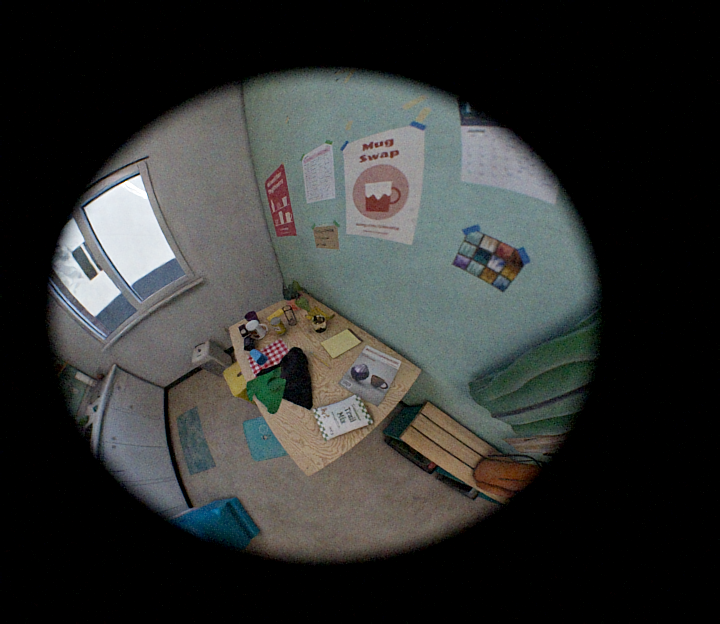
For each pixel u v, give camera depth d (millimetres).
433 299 353
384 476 434
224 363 1183
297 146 253
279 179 483
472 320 264
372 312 641
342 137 156
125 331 425
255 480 413
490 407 183
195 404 906
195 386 1086
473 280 220
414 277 370
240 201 692
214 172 392
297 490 383
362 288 602
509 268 125
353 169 245
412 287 397
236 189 599
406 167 155
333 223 482
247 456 589
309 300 1027
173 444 442
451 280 274
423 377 556
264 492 331
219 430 740
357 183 281
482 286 204
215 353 1113
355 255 514
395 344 625
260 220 913
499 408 149
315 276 876
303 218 594
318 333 763
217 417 845
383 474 451
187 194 390
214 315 1134
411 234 291
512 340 162
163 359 840
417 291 389
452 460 238
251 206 778
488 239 137
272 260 1251
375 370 550
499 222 95
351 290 674
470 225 154
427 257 297
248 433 514
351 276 612
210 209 588
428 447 359
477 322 252
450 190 133
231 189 576
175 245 566
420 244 290
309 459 280
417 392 654
